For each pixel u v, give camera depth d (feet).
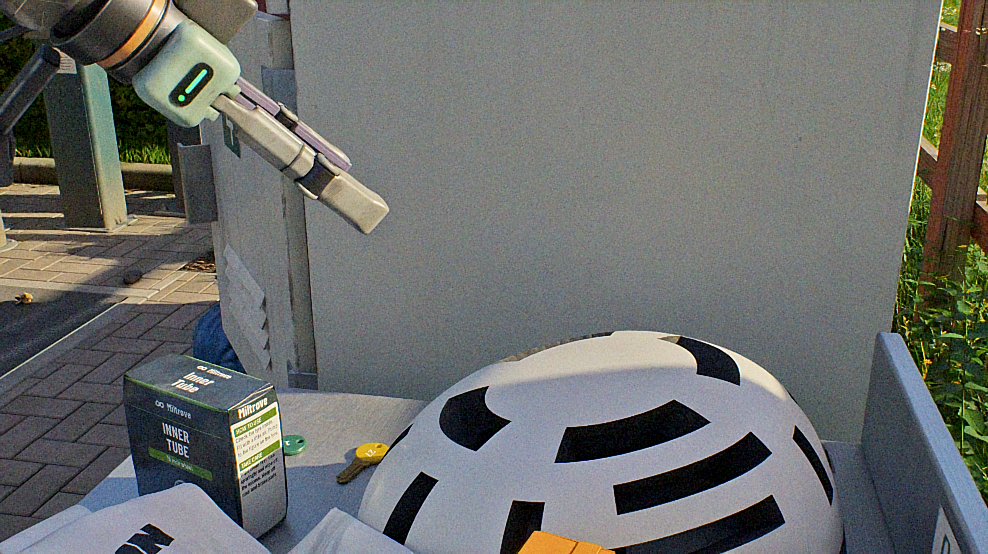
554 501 1.401
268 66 2.418
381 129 2.377
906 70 2.077
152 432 1.809
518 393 1.589
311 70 2.363
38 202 14.495
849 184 2.183
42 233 13.006
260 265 2.932
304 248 2.588
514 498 1.416
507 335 2.498
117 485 1.990
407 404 2.322
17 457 7.458
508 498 1.419
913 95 2.091
